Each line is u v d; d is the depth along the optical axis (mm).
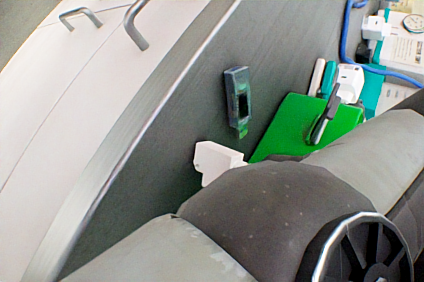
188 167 206
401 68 520
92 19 324
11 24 701
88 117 217
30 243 170
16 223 193
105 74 245
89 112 221
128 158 161
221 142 230
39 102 305
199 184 223
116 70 237
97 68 262
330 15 359
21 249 172
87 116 219
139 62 224
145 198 180
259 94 257
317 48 346
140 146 165
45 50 444
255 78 244
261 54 241
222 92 213
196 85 188
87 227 149
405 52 520
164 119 174
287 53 280
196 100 193
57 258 141
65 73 307
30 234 176
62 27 474
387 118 53
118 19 317
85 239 149
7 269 169
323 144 243
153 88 182
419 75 498
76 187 166
